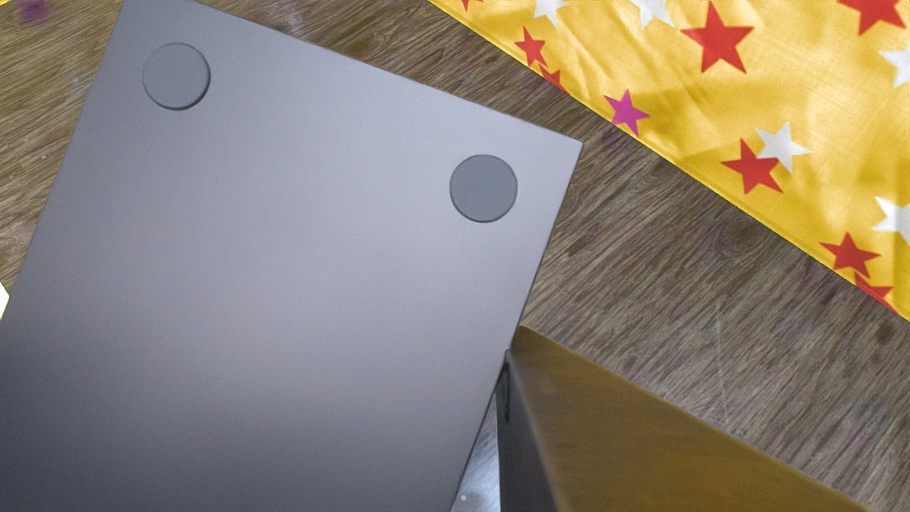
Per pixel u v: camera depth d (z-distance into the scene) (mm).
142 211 96
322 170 96
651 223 467
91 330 96
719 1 380
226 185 96
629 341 420
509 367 87
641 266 449
